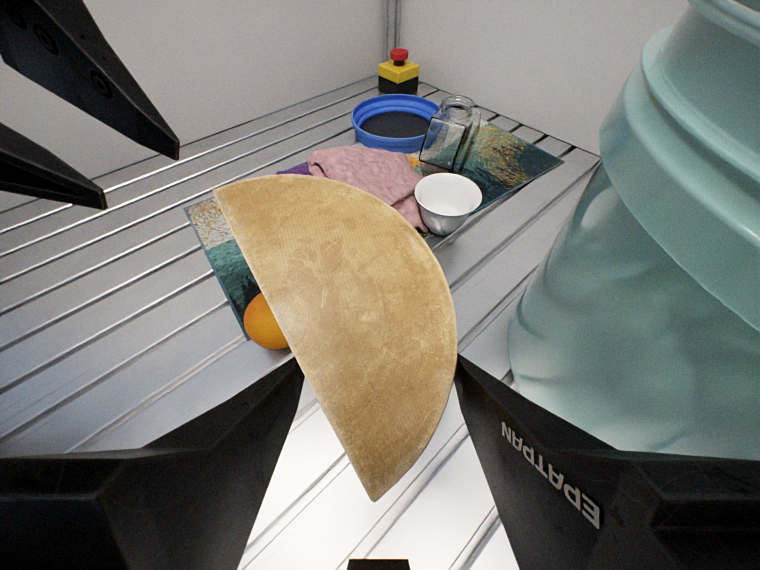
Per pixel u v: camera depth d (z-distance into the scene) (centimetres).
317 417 28.6
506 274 38.6
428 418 10.1
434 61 68.3
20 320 35.1
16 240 42.9
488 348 32.6
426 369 10.6
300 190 12.9
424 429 9.9
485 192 48.0
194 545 6.2
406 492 26.1
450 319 11.3
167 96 51.5
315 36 61.5
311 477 25.8
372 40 70.5
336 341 10.7
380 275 11.6
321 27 61.2
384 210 12.8
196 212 45.8
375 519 24.1
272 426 9.3
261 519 24.1
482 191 48.2
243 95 59.3
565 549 6.1
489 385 9.4
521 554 7.7
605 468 5.1
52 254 41.2
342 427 9.8
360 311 11.1
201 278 38.9
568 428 7.3
